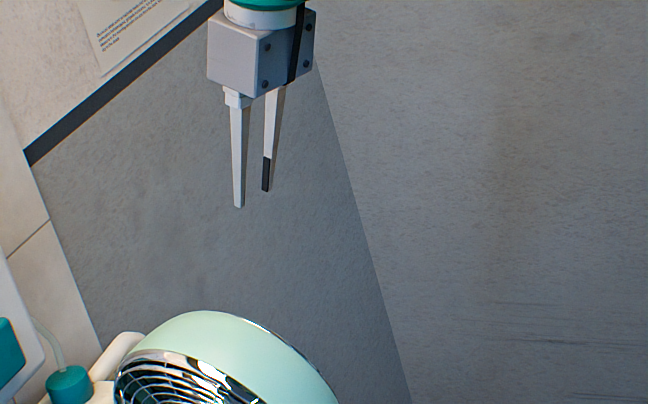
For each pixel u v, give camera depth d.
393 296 2.208
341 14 1.973
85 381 1.351
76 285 1.515
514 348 2.160
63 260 1.496
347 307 2.108
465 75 1.939
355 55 1.999
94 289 1.555
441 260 2.129
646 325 2.032
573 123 1.907
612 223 1.965
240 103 1.028
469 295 2.142
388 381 2.232
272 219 1.912
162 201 1.677
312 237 2.013
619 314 2.042
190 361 1.167
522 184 1.994
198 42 1.754
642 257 1.974
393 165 2.073
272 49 1.004
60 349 1.489
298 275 1.974
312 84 2.022
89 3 1.555
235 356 1.170
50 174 1.491
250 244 1.858
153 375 1.195
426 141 2.026
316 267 2.023
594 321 2.068
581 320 2.077
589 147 1.916
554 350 2.128
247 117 1.046
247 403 1.150
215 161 1.785
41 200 1.465
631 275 1.997
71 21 1.528
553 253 2.035
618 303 2.033
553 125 1.922
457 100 1.966
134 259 1.624
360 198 2.133
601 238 1.986
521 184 1.995
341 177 2.099
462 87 1.952
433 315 2.194
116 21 1.599
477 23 1.889
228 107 1.815
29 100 1.463
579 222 1.987
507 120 1.949
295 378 1.181
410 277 2.173
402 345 2.255
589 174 1.939
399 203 2.106
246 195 1.851
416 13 1.921
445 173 2.041
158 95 1.674
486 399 2.240
